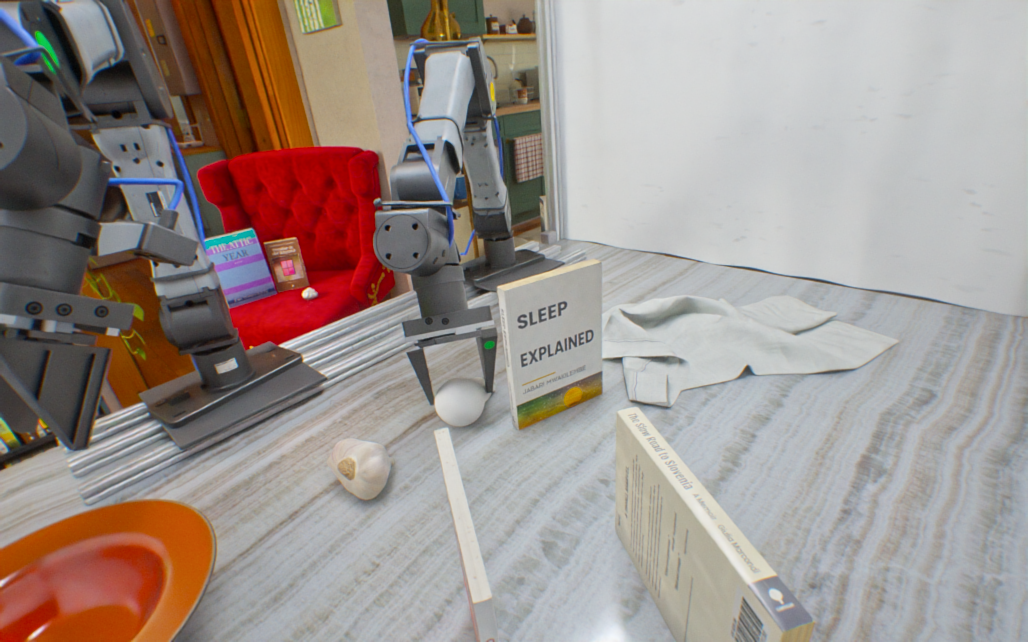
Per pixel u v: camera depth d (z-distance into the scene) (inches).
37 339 14.41
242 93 108.43
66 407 13.31
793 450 21.04
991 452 20.03
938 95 28.46
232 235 64.95
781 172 35.19
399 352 31.60
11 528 20.68
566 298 22.20
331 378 28.68
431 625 15.52
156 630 13.96
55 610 16.49
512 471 21.28
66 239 12.88
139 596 16.75
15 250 12.21
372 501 20.39
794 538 17.24
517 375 22.37
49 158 11.02
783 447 21.24
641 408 24.45
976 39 26.61
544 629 15.12
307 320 62.73
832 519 17.81
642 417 15.29
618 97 40.79
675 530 13.09
